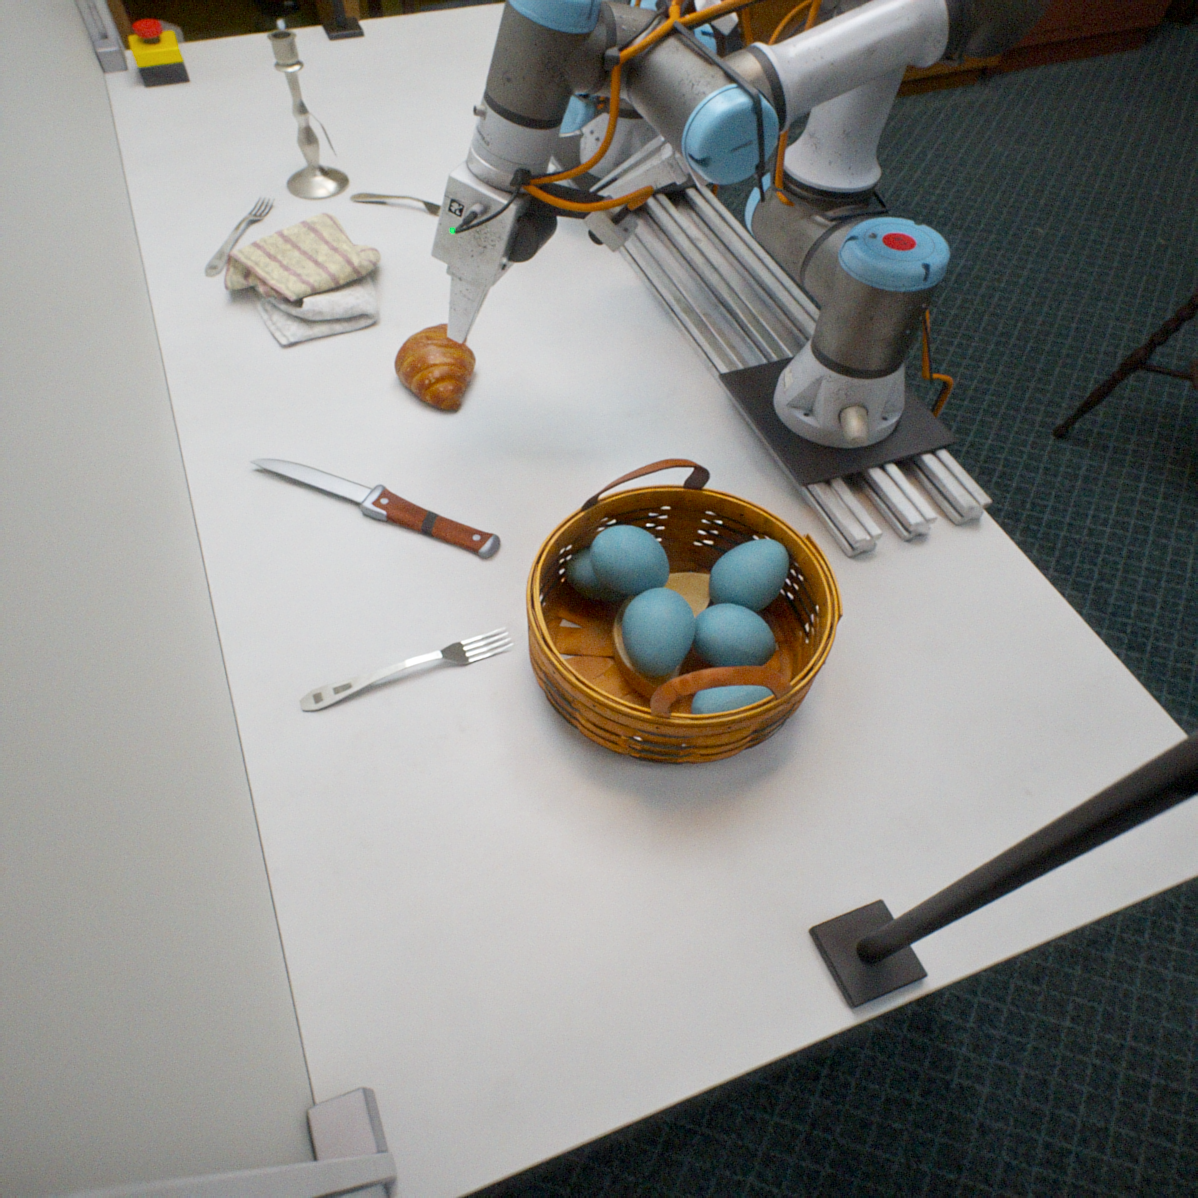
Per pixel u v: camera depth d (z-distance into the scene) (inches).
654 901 25.49
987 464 76.70
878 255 28.94
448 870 25.88
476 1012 23.64
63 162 31.43
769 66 22.75
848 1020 23.74
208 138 50.42
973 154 108.37
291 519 33.70
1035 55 121.39
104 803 15.23
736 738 25.98
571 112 39.23
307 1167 14.18
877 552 33.39
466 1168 21.57
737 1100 47.68
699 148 22.75
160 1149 12.92
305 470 34.65
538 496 34.69
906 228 29.93
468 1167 21.58
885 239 29.48
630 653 27.50
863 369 32.15
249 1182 11.42
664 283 41.24
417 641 30.56
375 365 39.09
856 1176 45.77
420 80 55.20
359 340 40.08
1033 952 52.60
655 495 29.83
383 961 24.35
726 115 22.16
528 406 37.74
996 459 77.09
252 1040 19.03
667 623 26.95
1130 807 12.88
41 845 12.41
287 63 41.91
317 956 24.39
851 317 30.59
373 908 25.19
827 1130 46.95
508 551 33.01
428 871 25.85
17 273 20.86
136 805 16.78
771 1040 23.40
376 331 40.49
